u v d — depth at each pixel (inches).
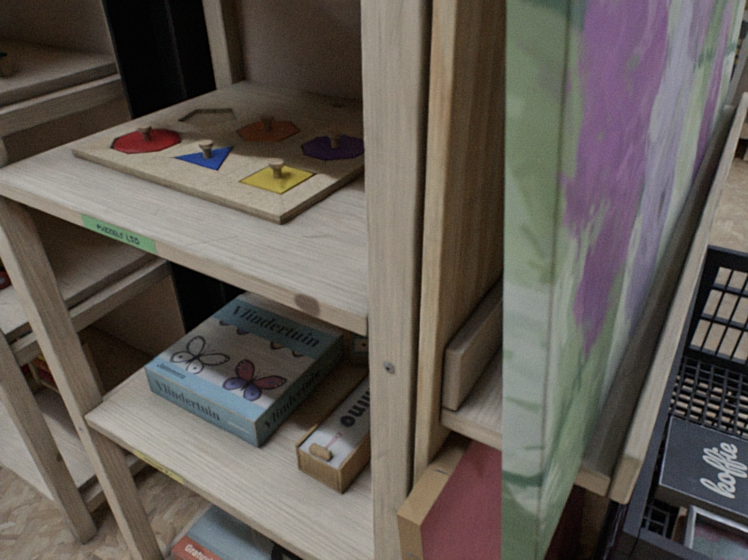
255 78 32.58
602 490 13.58
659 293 19.16
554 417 9.69
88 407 30.28
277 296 16.36
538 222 7.57
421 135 11.37
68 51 39.17
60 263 42.38
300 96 30.19
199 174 21.31
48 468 39.70
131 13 33.91
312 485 26.46
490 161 13.08
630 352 16.80
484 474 18.30
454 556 17.33
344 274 16.42
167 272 44.07
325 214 19.40
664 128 14.08
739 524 28.96
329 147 23.26
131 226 18.90
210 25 31.04
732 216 86.31
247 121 26.00
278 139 24.06
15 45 40.88
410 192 12.08
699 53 17.32
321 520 25.01
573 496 36.44
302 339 31.94
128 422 29.72
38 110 32.44
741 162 102.55
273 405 28.18
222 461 27.63
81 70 35.09
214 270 17.38
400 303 13.81
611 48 7.95
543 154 7.09
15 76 34.15
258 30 30.85
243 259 17.15
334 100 29.56
